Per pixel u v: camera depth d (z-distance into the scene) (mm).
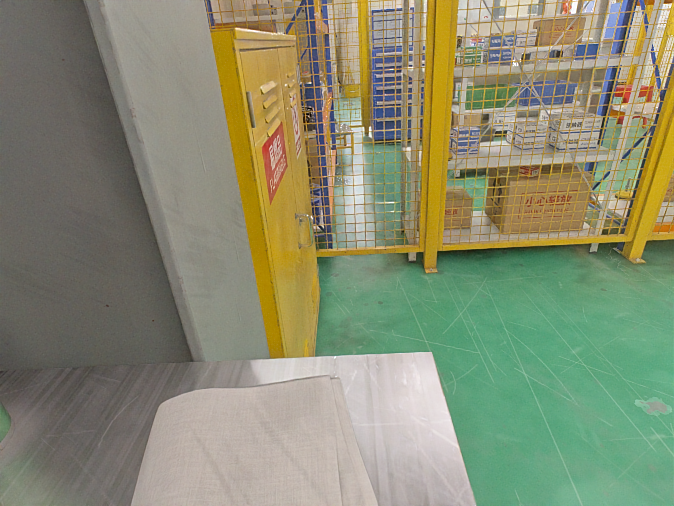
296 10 1782
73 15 405
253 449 300
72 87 436
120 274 545
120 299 564
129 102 325
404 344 1617
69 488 289
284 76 1127
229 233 566
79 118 451
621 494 1057
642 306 1745
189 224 429
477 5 10208
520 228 2041
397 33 4399
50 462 308
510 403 1332
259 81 793
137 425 334
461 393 1380
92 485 290
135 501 265
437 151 1837
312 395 344
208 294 474
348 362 384
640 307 1740
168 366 394
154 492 263
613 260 2097
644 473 1102
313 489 271
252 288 678
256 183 729
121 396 363
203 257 464
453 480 277
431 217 1987
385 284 2022
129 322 583
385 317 1782
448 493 269
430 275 2072
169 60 401
